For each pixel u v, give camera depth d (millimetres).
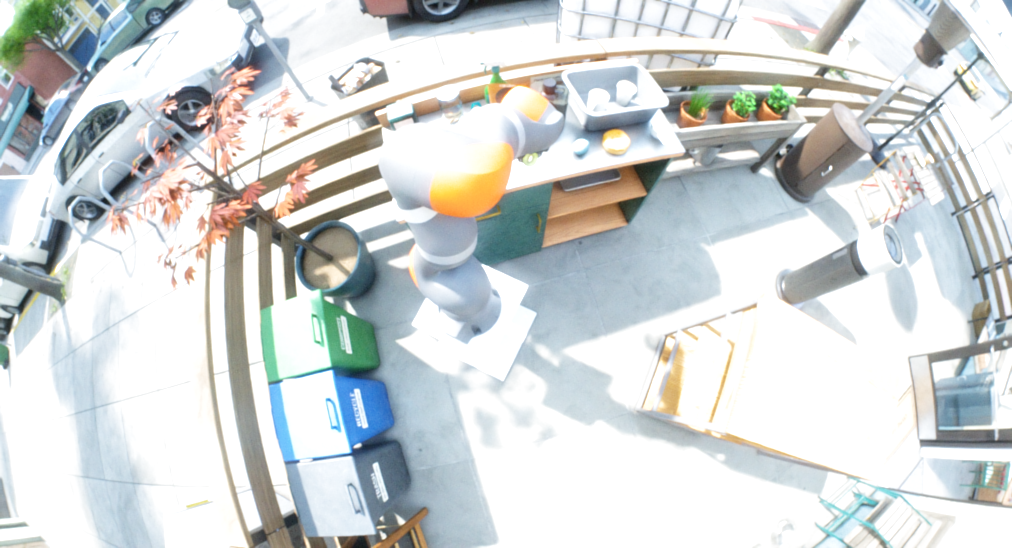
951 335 1486
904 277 1751
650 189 1562
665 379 1569
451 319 1104
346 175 1692
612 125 1232
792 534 1373
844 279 1276
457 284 834
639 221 2058
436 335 1249
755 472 1591
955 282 1607
